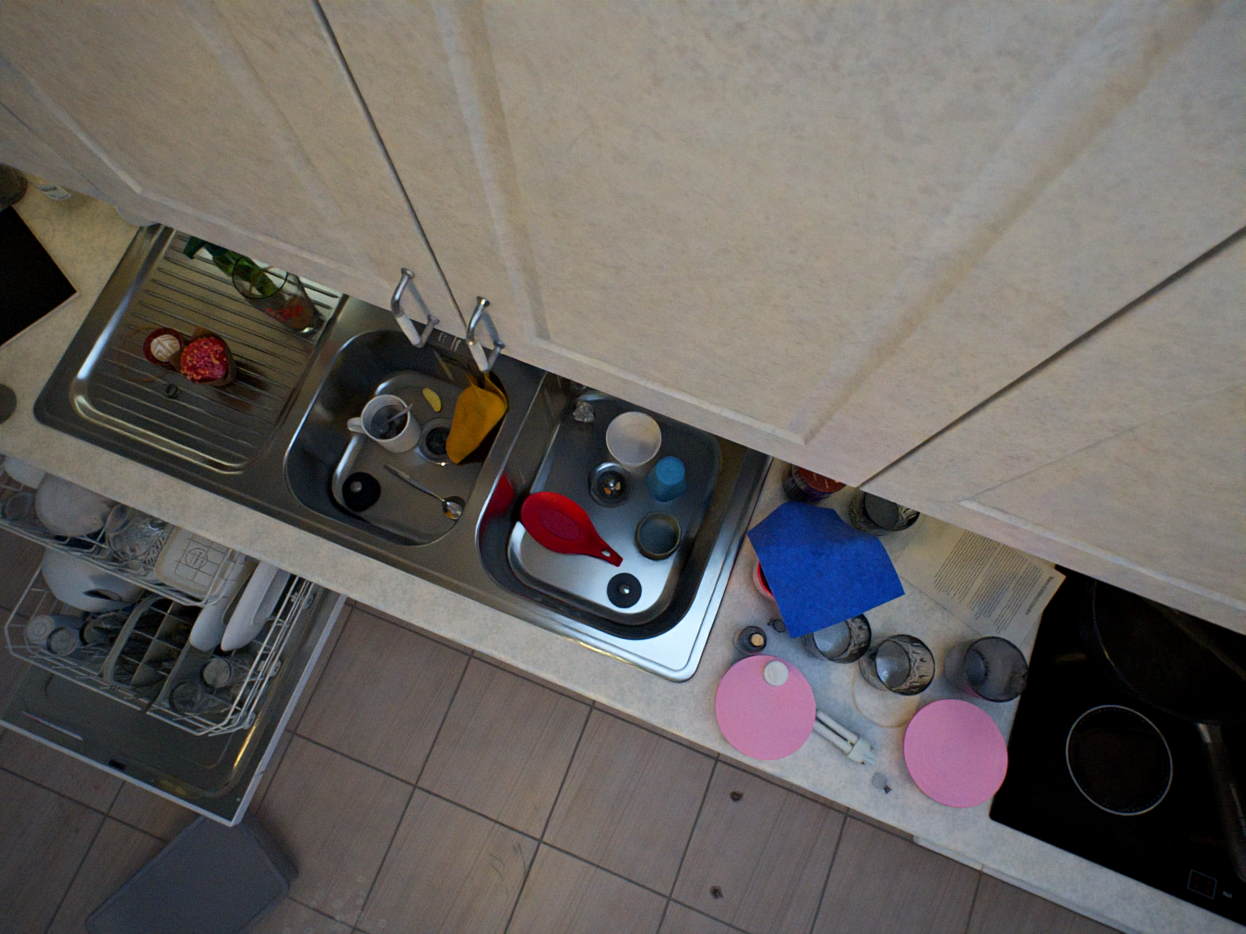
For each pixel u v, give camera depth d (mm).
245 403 1278
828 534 1142
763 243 419
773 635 1179
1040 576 1196
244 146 560
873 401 552
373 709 2019
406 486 1391
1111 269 337
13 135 737
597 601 1361
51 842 1952
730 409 693
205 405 1278
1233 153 264
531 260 554
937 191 332
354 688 2032
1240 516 504
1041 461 539
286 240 715
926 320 429
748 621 1184
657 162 389
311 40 406
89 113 614
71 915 1914
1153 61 247
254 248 775
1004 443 535
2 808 1971
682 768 1982
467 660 2046
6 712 1818
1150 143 272
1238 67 236
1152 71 248
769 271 443
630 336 612
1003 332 411
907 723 1149
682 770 1981
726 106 333
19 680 2043
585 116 377
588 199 446
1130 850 1105
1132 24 239
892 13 262
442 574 1200
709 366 608
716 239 434
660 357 629
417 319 786
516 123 404
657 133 368
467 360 1295
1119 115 266
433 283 672
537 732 2004
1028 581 1195
